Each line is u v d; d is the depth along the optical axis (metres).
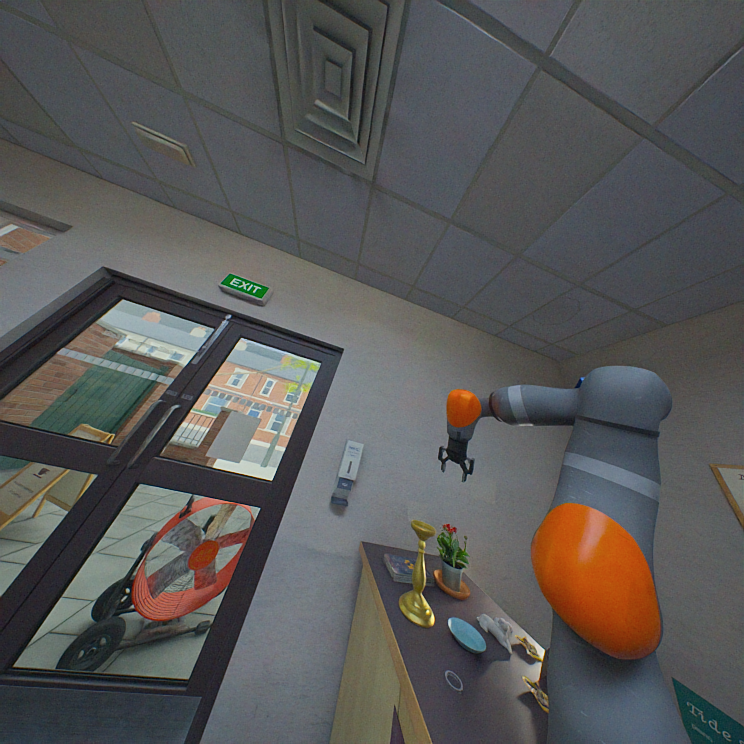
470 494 1.361
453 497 1.321
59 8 0.876
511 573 1.229
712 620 1.051
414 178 1.109
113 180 1.563
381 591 0.721
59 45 0.977
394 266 1.653
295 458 1.207
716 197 0.911
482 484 1.414
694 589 1.122
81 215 1.410
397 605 0.673
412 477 1.301
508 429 1.677
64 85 1.110
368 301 1.835
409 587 0.786
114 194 1.555
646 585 0.289
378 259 1.630
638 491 0.347
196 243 1.579
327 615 0.937
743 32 0.608
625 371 0.394
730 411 1.189
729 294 1.250
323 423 1.286
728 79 0.674
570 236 1.177
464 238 1.327
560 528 0.362
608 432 0.385
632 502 0.342
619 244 1.155
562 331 1.848
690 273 1.199
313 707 0.818
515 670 0.549
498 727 0.410
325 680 0.856
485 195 1.102
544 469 1.612
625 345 1.751
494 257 1.392
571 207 1.063
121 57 0.963
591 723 0.277
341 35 0.786
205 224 1.680
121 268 1.335
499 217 1.177
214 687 0.801
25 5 0.892
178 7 0.803
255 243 1.746
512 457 1.575
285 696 0.810
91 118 1.222
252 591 0.935
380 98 0.889
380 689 0.594
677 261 1.161
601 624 0.282
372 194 1.232
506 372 1.956
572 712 0.293
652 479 0.349
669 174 0.884
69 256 1.275
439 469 1.372
